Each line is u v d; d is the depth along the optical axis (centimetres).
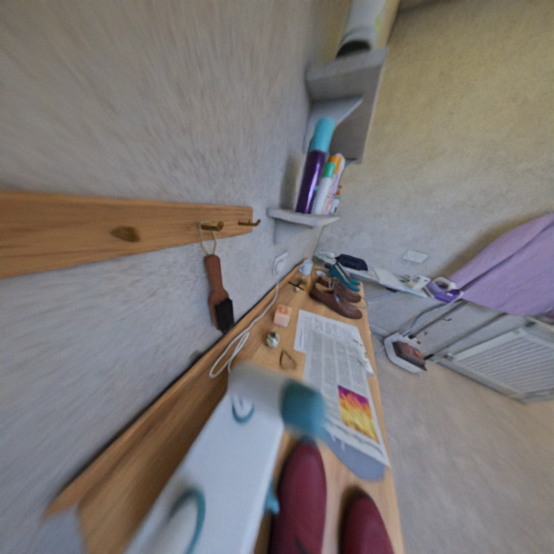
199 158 17.0
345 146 52.3
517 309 77.4
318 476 21.5
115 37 9.5
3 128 7.7
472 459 80.1
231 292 35.9
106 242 12.1
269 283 60.3
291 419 7.8
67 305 12.4
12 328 10.4
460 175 79.1
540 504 69.6
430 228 95.7
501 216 78.1
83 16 8.3
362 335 53.0
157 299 19.4
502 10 55.4
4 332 10.2
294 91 26.8
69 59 8.5
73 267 11.8
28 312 10.7
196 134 15.8
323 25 26.5
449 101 70.4
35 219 8.9
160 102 12.4
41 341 11.9
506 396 114.3
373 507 20.2
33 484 15.3
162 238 15.8
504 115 64.8
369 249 122.4
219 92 16.1
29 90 7.9
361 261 112.8
